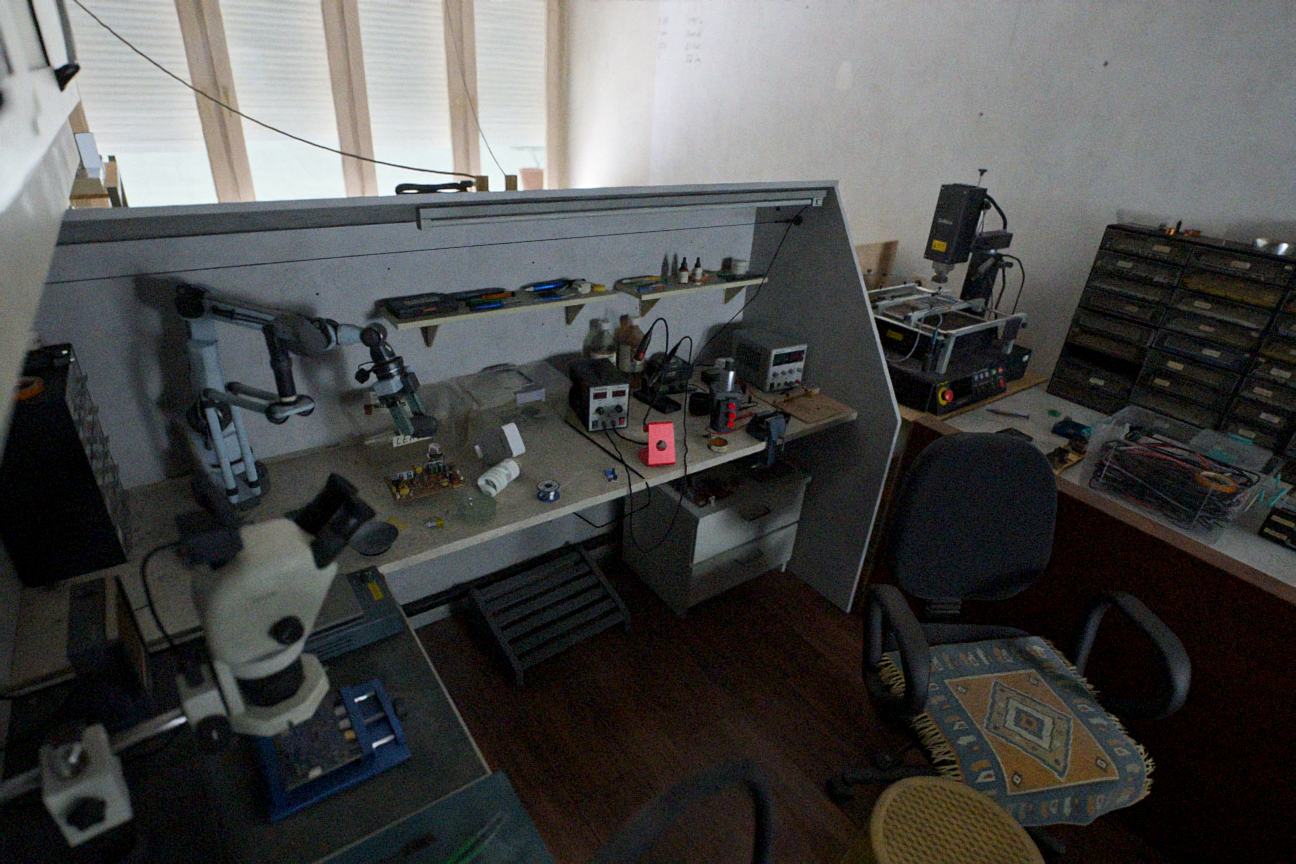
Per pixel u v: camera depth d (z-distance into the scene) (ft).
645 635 7.425
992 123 8.282
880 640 5.264
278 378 3.609
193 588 2.603
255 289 5.029
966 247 7.432
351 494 2.759
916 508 5.361
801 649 7.374
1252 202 6.453
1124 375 7.363
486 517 5.036
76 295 4.415
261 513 4.906
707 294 7.738
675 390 7.217
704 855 5.316
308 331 3.627
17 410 3.663
